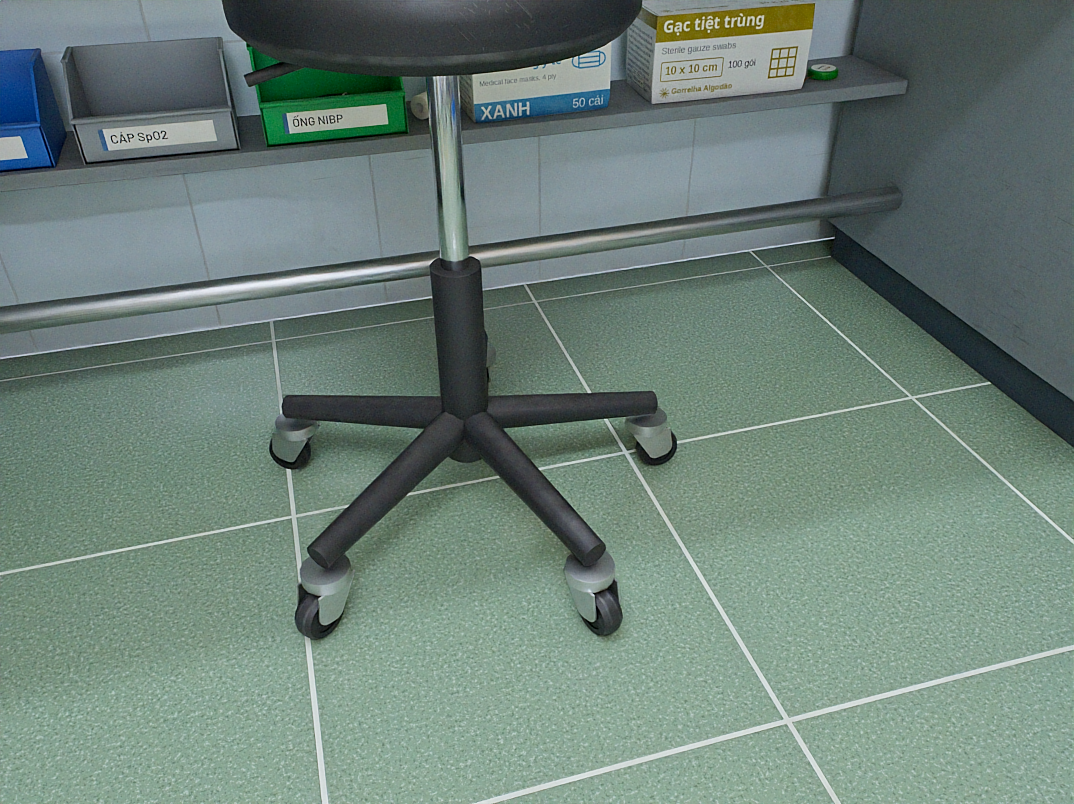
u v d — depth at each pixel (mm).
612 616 872
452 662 877
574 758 792
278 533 1024
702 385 1252
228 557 995
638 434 1062
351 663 877
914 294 1368
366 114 1118
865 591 945
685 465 1113
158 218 1281
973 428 1167
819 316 1400
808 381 1257
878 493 1068
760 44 1214
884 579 958
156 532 1029
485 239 1436
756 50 1217
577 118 1184
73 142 1124
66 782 783
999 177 1159
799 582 955
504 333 1371
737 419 1188
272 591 954
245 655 887
